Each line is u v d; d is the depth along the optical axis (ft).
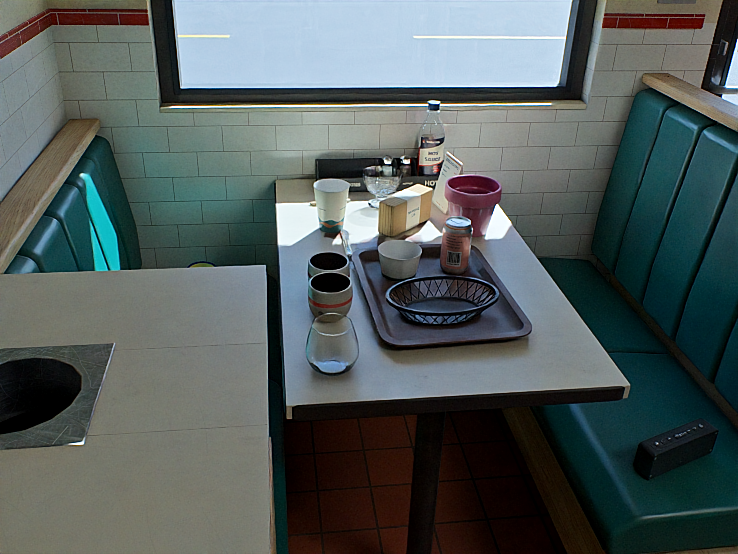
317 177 6.583
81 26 6.066
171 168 6.756
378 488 6.697
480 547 6.125
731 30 7.047
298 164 6.896
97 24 6.051
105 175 6.153
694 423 4.940
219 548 1.818
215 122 6.601
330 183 5.910
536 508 6.531
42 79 5.764
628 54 6.788
